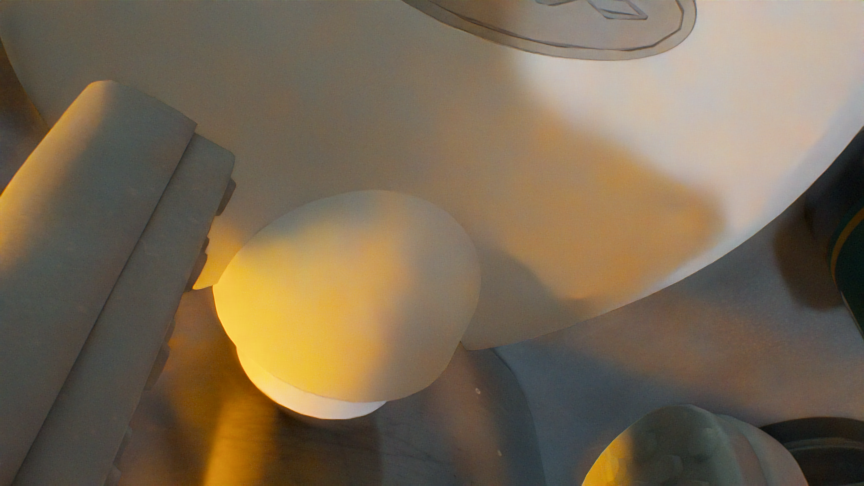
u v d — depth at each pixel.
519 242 0.123
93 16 0.097
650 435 0.079
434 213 0.117
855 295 0.183
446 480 0.188
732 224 0.122
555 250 0.125
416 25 0.094
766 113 0.105
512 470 0.211
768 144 0.109
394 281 0.120
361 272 0.119
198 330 0.201
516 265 0.128
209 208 0.053
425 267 0.120
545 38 0.095
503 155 0.109
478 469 0.198
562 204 0.116
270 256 0.123
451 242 0.120
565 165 0.110
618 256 0.126
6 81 0.181
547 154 0.108
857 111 0.107
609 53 0.096
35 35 0.100
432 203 0.116
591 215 0.118
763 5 0.093
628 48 0.096
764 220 0.123
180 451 0.174
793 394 0.262
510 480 0.207
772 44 0.097
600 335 0.241
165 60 0.100
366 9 0.093
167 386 0.188
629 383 0.256
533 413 0.264
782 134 0.108
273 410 0.183
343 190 0.115
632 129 0.105
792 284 0.230
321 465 0.175
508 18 0.093
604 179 0.112
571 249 0.125
